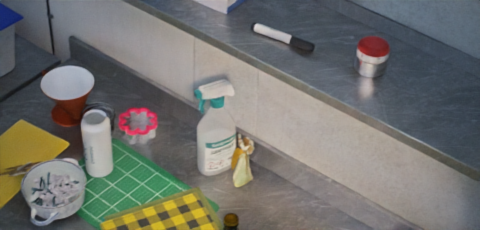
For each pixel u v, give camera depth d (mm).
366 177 2049
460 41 1676
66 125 2226
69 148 2169
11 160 2124
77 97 2155
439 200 1937
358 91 1627
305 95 2034
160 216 2006
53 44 2590
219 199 2062
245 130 2244
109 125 2017
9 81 2404
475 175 1490
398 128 1554
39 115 2256
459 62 1688
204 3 1814
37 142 2176
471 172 1492
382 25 1763
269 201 2064
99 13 2379
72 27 2499
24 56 2490
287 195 2081
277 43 1728
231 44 1719
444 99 1621
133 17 2292
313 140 2099
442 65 1699
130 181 2089
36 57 2489
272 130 2176
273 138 2190
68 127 2227
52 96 2208
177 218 2003
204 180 2107
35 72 2438
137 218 1998
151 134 2199
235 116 2240
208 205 2040
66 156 2147
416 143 1539
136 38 2332
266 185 2103
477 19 1624
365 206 1988
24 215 1995
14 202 2024
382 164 1992
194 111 2209
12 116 2249
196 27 1757
